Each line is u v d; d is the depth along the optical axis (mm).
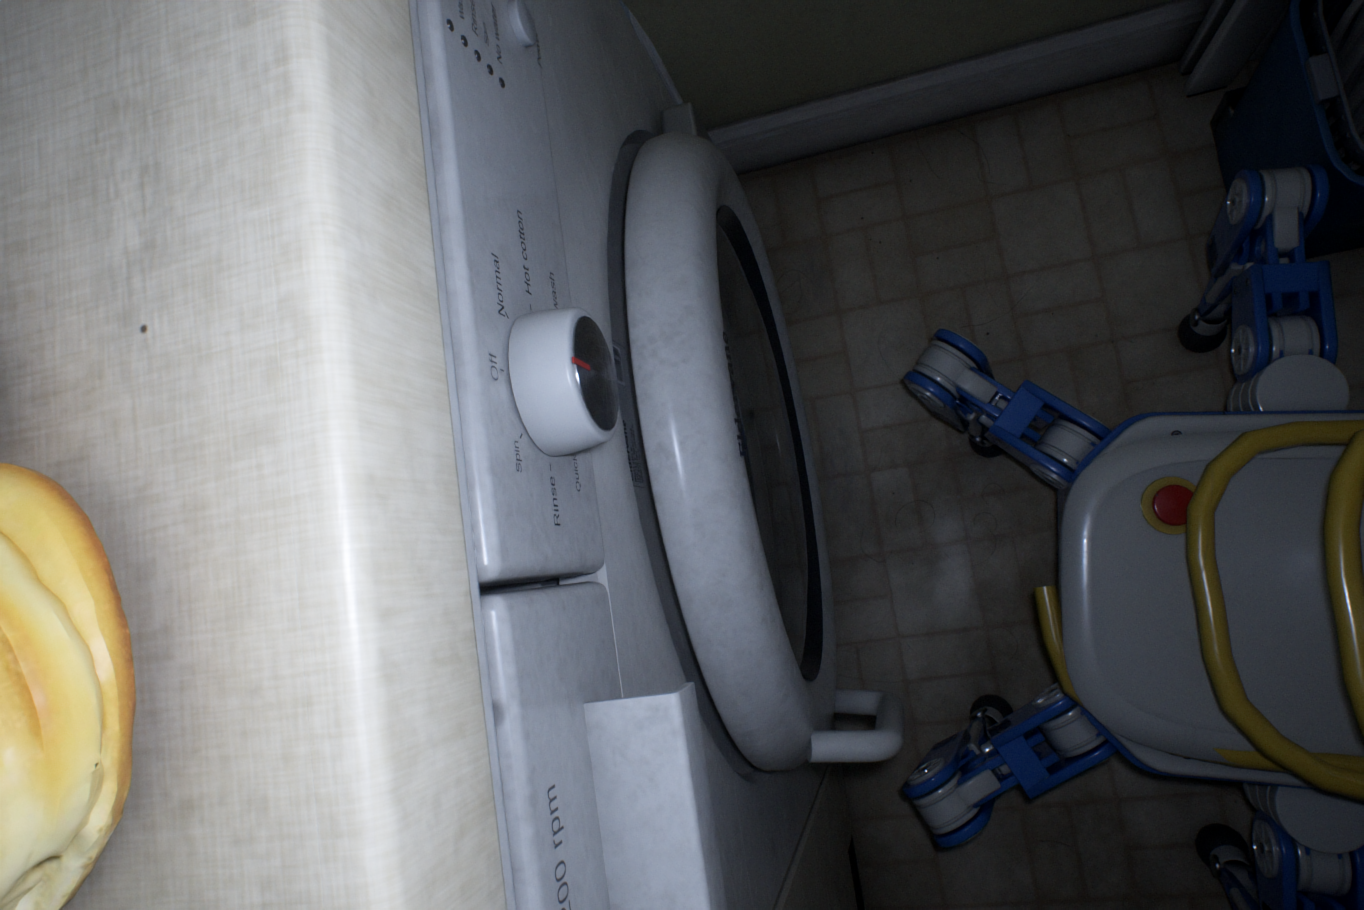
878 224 1062
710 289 438
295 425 159
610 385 310
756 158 1076
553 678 271
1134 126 994
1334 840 653
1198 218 965
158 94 177
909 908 965
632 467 431
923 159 1055
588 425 284
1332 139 711
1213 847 857
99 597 150
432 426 187
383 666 155
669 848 278
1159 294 967
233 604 158
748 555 420
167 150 174
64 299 177
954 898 954
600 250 421
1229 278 808
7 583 140
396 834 150
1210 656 601
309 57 170
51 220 181
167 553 163
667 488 406
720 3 789
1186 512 677
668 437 405
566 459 317
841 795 935
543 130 358
